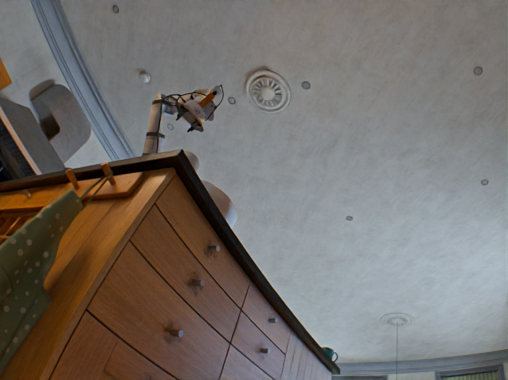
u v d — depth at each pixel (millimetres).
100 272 559
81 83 3165
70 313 463
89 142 3262
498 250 4606
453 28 2969
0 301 398
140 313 636
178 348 718
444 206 4128
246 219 4331
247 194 4079
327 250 4623
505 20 2914
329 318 5734
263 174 3896
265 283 1186
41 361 364
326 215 4238
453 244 4521
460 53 3094
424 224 4303
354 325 5859
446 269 4837
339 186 3971
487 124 3498
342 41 3045
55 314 459
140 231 705
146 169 882
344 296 5285
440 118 3467
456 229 4355
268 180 3944
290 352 1295
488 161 3755
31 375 335
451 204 4110
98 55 3052
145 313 651
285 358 1241
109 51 3034
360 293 5220
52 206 575
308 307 5537
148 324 649
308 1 2845
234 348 948
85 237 660
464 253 4631
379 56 3121
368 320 5733
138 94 3323
